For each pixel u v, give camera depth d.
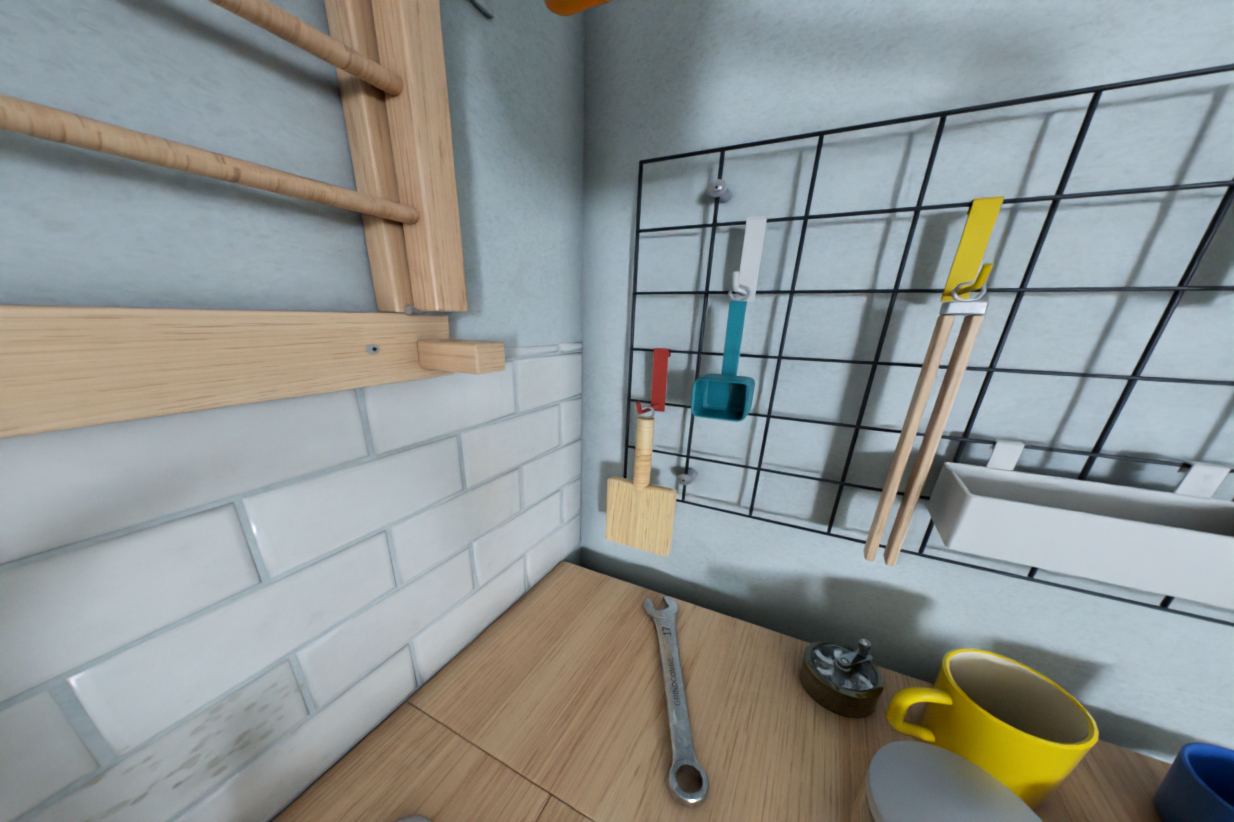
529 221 0.368
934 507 0.330
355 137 0.223
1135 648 0.339
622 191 0.412
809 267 0.359
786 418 0.381
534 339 0.408
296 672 0.262
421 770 0.296
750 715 0.343
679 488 0.492
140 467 0.180
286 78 0.199
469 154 0.299
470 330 0.333
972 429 0.342
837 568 0.433
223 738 0.231
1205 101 0.242
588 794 0.284
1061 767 0.257
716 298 0.403
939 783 0.246
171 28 0.164
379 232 0.237
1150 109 0.251
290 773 0.270
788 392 0.400
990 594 0.375
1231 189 0.233
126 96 0.158
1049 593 0.354
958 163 0.297
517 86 0.325
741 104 0.345
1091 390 0.302
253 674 0.238
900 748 0.266
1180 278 0.267
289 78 0.200
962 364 0.277
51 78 0.143
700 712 0.344
